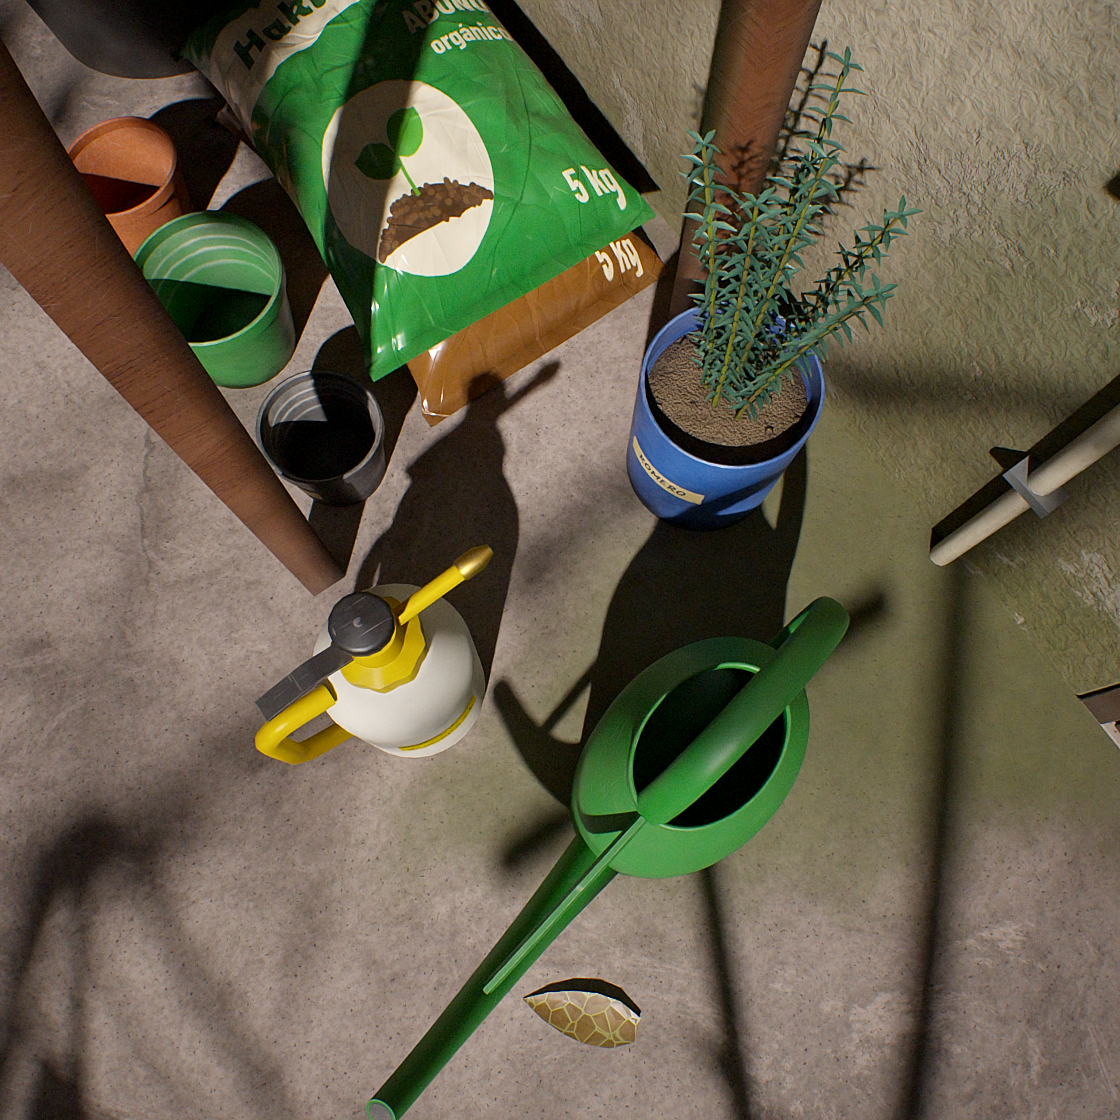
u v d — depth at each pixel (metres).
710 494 0.808
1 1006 0.779
